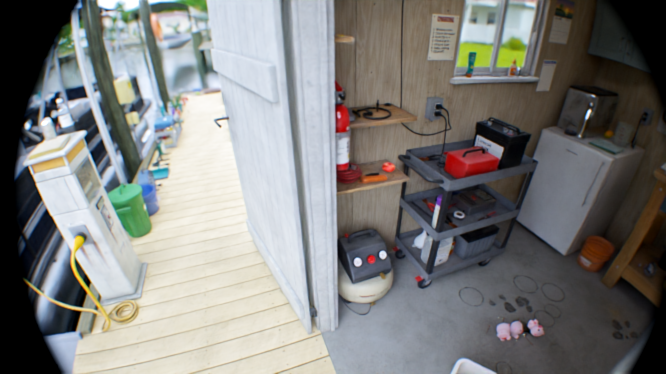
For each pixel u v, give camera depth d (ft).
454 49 4.836
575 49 5.929
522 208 7.633
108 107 9.951
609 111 6.011
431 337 5.129
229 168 10.764
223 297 5.836
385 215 6.303
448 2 4.369
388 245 6.862
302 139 3.245
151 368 4.472
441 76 5.039
